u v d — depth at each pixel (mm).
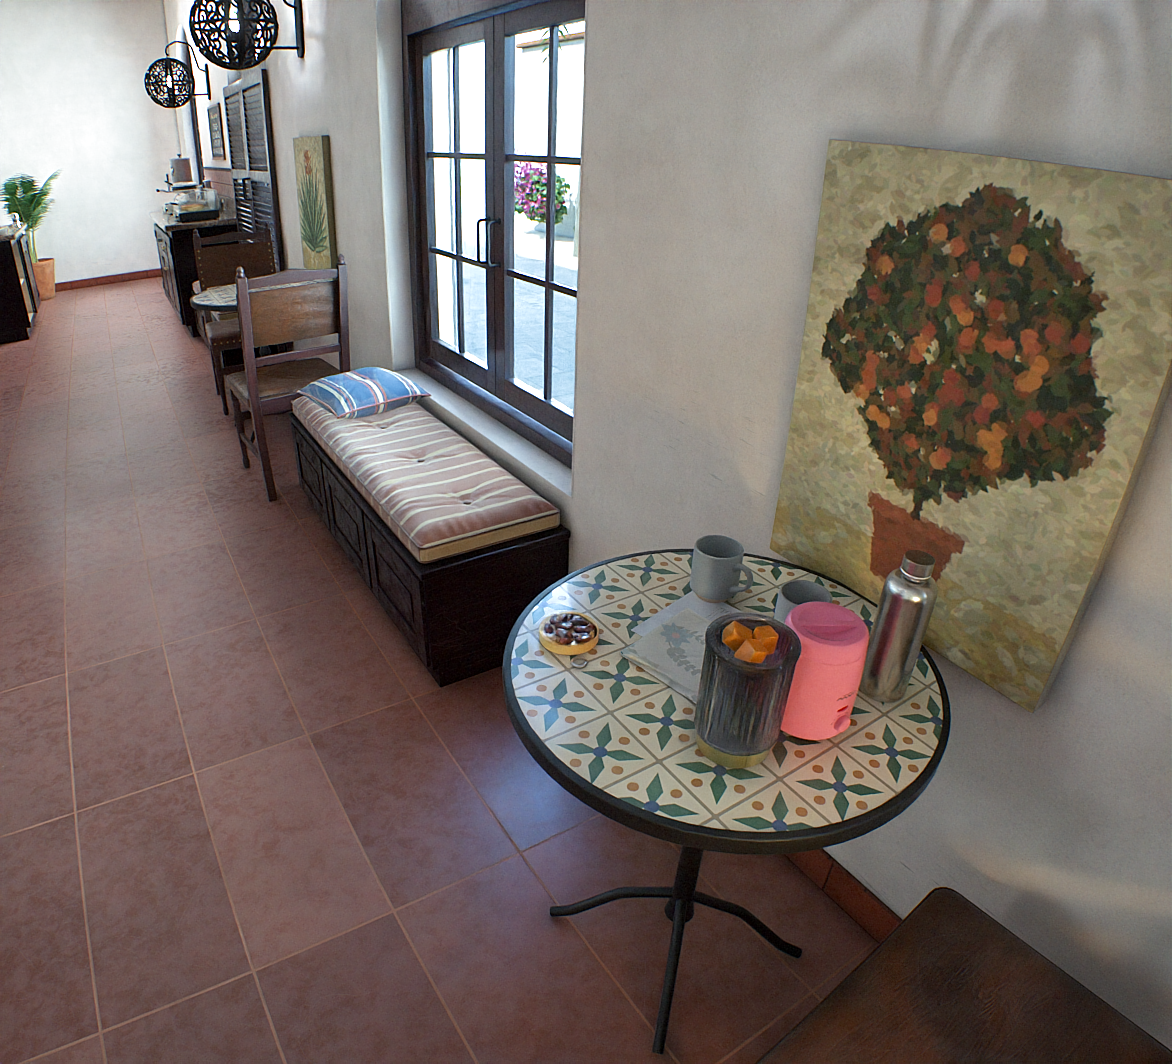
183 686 2070
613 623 1165
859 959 1404
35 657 2134
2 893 1416
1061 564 927
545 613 1183
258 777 1791
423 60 2465
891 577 953
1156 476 823
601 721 973
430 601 1976
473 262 2537
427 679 2160
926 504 1095
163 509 3034
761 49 1147
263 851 1596
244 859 1572
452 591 2003
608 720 975
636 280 1604
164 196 7940
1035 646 987
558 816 1739
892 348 1075
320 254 3513
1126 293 770
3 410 4150
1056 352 863
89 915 1401
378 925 1456
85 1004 1232
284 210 4102
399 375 2785
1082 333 828
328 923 1450
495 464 2326
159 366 4918
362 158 2830
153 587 2513
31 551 2694
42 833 1569
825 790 870
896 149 969
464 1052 1233
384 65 2511
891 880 1384
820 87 1078
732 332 1404
